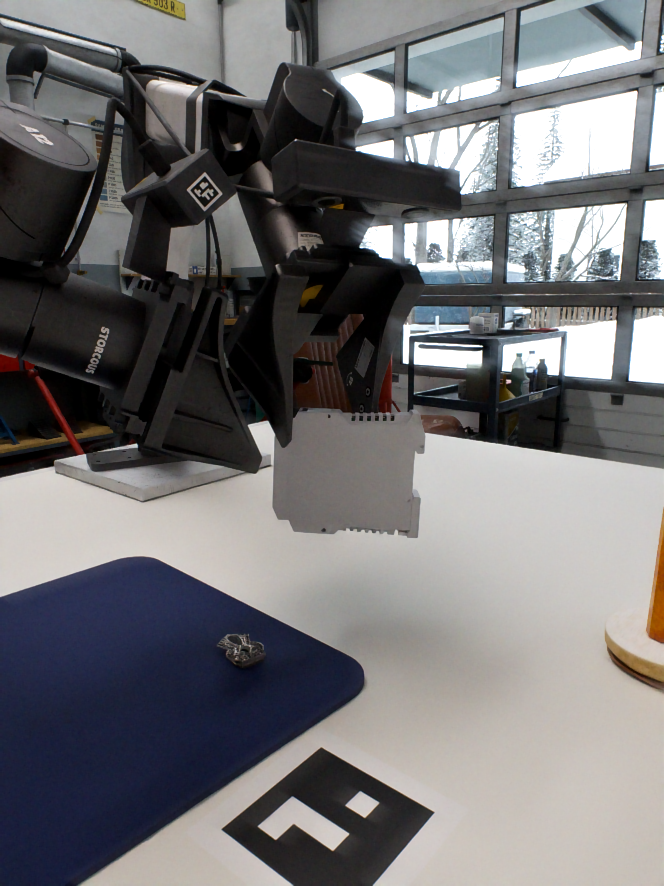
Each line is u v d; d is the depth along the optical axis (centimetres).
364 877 27.0
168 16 469.4
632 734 35.6
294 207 45.2
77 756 33.8
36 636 45.7
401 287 43.9
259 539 64.5
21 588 54.2
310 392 288.8
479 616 48.7
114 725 36.2
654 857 27.9
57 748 34.4
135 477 80.7
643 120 316.4
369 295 45.8
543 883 26.7
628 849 28.3
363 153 37.6
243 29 488.4
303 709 37.4
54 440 397.3
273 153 43.6
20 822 29.6
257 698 38.5
